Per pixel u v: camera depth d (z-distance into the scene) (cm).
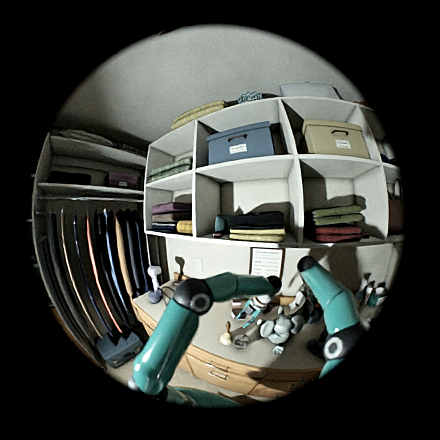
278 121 57.1
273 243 45.8
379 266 30.1
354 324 6.1
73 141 38.7
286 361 23.4
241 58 30.4
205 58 31.2
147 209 87.5
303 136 46.3
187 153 104.6
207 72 42.5
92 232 83.9
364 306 26.5
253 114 54.8
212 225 79.0
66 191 50.6
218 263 92.8
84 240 74.8
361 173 33.5
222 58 31.4
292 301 63.3
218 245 92.4
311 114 41.9
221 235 63.6
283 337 34.9
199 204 66.0
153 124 89.9
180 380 43.1
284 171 56.8
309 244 38.8
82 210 73.9
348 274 46.3
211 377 38.0
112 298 67.5
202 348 38.4
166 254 121.1
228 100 69.4
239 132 52.5
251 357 31.1
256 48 21.2
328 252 56.0
